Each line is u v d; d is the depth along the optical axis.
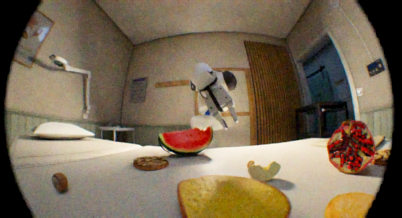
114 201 0.090
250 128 1.534
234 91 1.627
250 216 0.061
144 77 1.857
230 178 0.144
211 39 1.839
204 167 0.264
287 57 1.623
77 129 0.425
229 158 0.343
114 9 0.974
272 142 1.498
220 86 0.369
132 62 1.972
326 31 0.606
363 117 0.323
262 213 0.060
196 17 1.499
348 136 0.080
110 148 0.411
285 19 1.181
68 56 0.640
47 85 0.433
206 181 0.141
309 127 1.357
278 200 0.070
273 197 0.078
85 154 0.253
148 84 1.844
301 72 1.478
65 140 0.337
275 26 1.430
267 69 1.639
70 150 0.225
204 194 0.106
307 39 1.062
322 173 0.107
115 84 1.646
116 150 0.419
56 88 0.564
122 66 1.775
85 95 1.031
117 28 1.382
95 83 1.194
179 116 1.708
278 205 0.063
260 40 1.741
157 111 1.758
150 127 1.728
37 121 0.324
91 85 1.122
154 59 1.907
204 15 1.454
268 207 0.066
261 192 0.093
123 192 0.117
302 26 1.046
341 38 0.413
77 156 0.214
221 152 0.443
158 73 1.851
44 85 0.392
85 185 0.096
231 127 1.566
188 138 0.402
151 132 1.715
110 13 1.016
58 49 0.461
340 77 1.102
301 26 1.069
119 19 1.220
